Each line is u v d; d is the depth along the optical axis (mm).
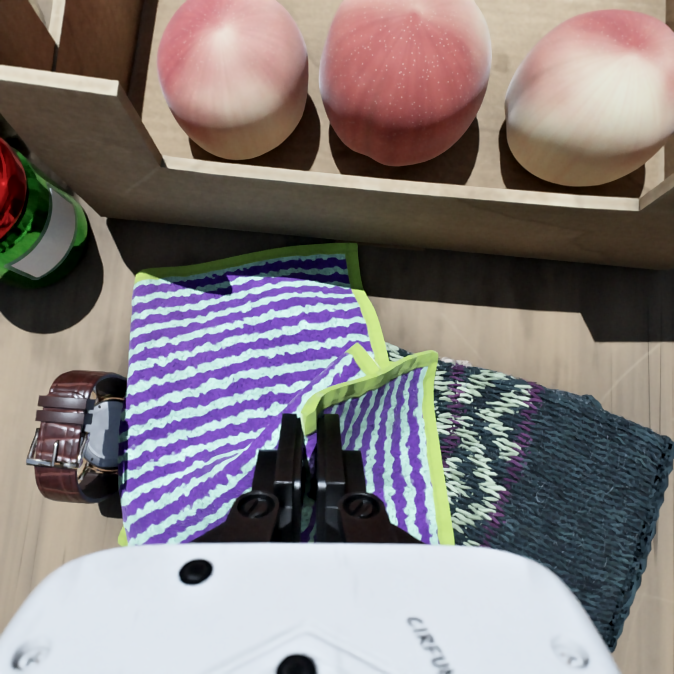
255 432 232
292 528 141
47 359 267
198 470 231
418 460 233
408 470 233
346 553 96
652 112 210
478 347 265
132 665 74
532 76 224
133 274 273
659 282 270
